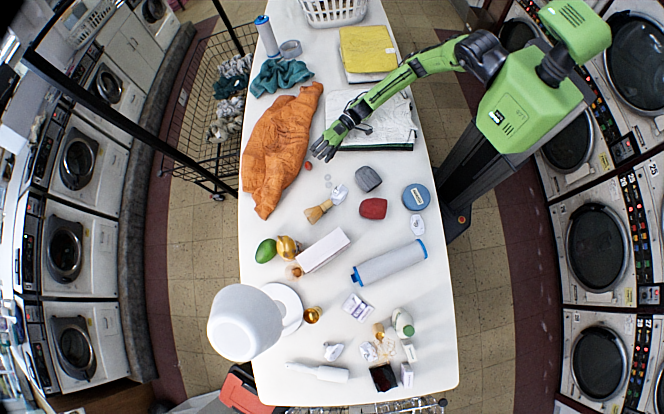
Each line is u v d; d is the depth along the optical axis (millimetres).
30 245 533
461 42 463
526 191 1801
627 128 785
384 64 916
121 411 933
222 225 1763
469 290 1649
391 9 2298
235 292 531
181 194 1823
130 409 1044
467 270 1679
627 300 868
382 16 1132
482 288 1649
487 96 530
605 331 987
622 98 732
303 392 753
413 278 839
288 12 1162
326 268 849
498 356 1534
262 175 889
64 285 822
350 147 916
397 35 2175
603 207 1067
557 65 326
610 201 1036
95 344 976
